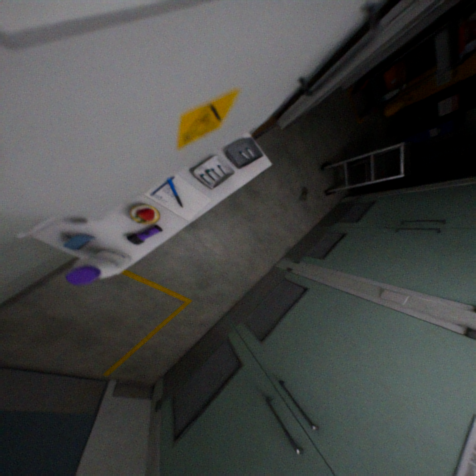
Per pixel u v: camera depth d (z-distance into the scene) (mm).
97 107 80
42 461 790
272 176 1745
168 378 1457
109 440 997
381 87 2044
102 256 366
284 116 1565
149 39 67
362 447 628
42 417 918
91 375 1246
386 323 902
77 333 1163
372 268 1220
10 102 58
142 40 66
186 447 952
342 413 726
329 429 710
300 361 985
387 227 1466
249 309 1598
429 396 638
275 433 793
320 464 650
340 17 148
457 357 676
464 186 1361
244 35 97
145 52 71
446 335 742
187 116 138
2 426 812
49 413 948
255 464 747
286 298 1454
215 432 933
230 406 998
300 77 232
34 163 87
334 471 620
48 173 99
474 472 487
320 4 114
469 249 968
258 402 935
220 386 1142
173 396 1283
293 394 876
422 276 991
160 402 1289
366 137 2444
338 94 2017
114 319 1258
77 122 81
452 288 866
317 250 1760
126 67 71
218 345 1446
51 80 59
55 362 1130
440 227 1183
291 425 785
